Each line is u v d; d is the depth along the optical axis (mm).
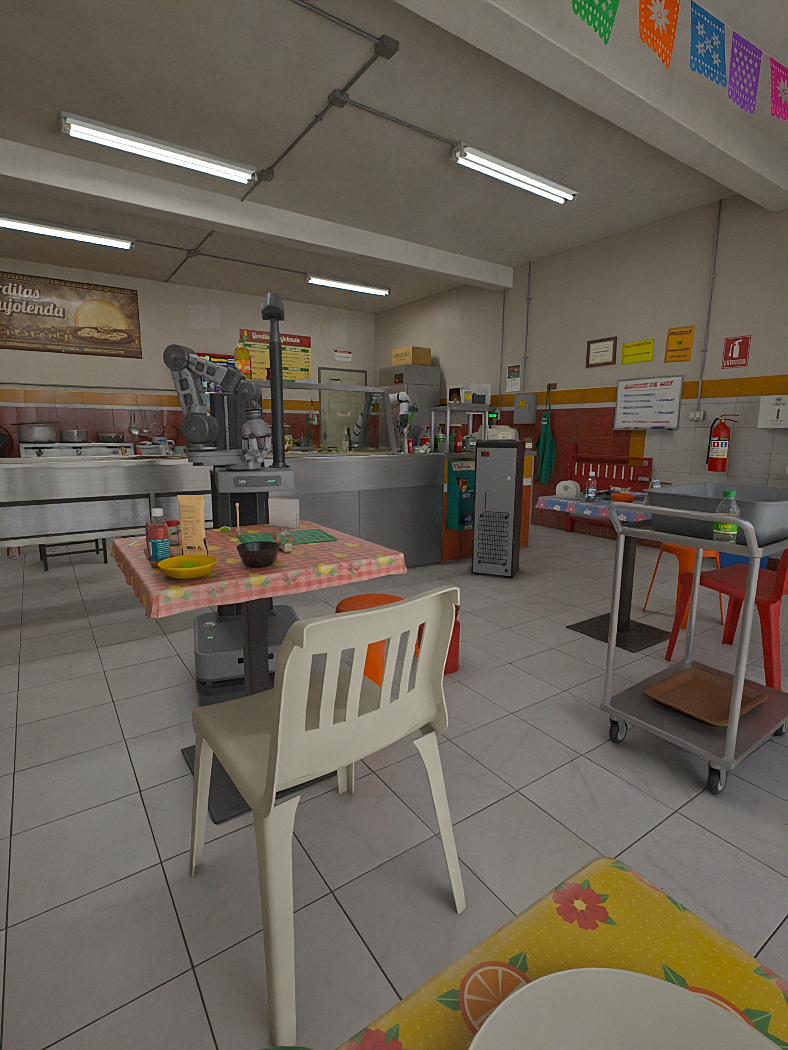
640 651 2679
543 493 6118
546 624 3044
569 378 5686
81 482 2838
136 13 2415
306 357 8107
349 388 3877
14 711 2078
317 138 3446
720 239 4352
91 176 3773
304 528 1938
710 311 4466
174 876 1318
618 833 1468
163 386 7037
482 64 2738
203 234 5167
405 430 4062
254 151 3612
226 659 2043
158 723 2000
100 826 1482
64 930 1175
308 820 1509
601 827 1490
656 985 329
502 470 3864
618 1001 324
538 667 2492
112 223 4903
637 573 4144
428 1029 322
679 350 4705
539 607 3336
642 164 3756
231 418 2247
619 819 1521
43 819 1507
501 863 1364
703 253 4468
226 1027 987
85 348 6470
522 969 358
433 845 1421
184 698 2186
